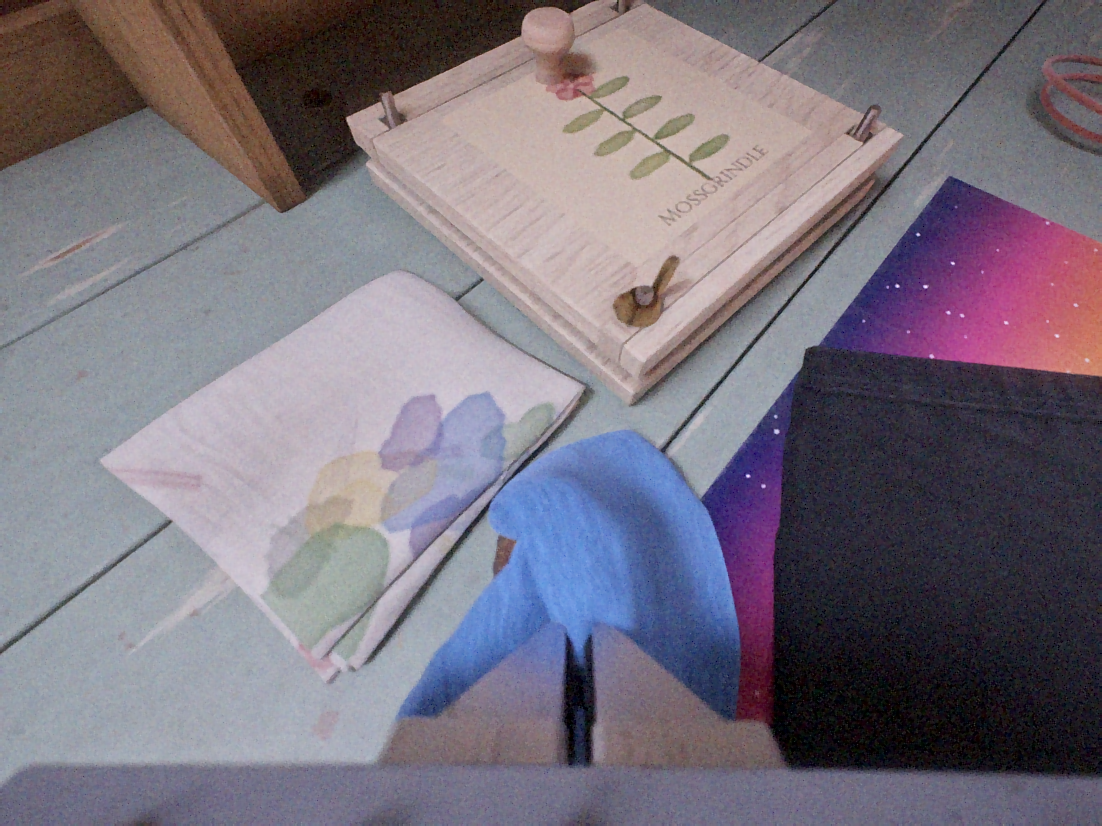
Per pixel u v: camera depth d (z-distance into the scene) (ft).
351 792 0.176
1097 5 1.176
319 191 0.817
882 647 0.502
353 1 1.058
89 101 0.845
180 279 0.721
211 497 0.509
